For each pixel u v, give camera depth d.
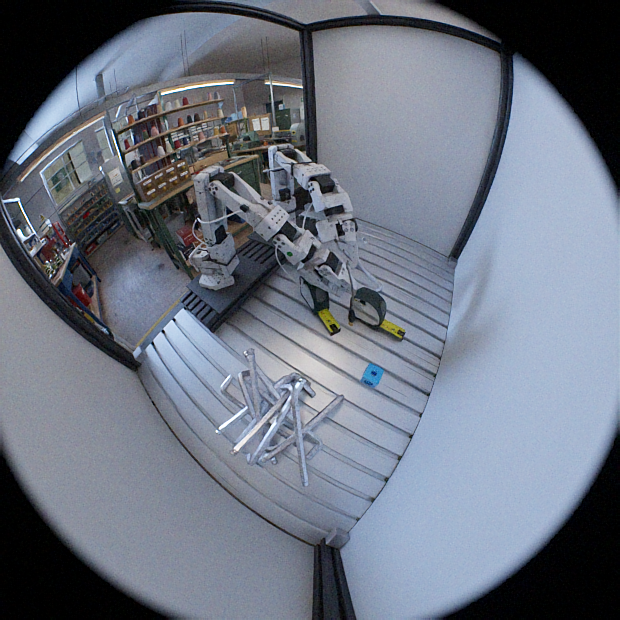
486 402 0.131
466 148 0.252
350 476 0.233
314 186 0.273
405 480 0.178
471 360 0.211
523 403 0.076
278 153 0.300
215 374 0.349
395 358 0.352
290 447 0.270
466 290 0.341
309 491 0.221
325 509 0.199
